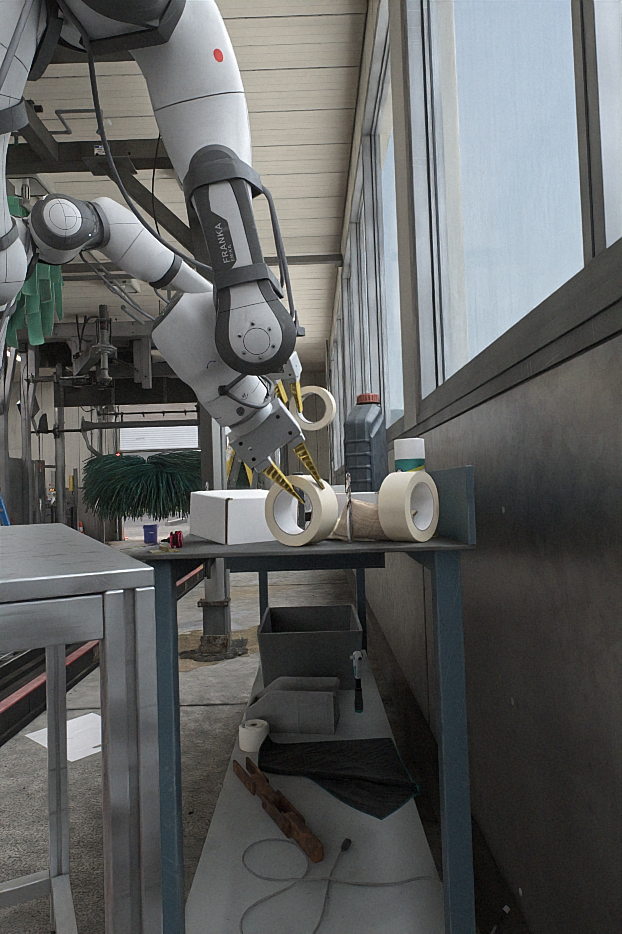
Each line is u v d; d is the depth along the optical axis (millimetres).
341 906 1051
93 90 668
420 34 2107
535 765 1072
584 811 877
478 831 1469
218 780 2040
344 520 994
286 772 1536
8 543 807
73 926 1174
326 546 942
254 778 1460
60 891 1280
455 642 911
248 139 698
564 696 935
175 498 10121
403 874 1132
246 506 1046
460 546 896
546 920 1043
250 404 828
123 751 472
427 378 2066
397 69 2271
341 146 4556
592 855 855
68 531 1045
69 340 8227
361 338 4993
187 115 661
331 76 3778
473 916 897
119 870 467
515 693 1169
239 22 3319
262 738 1693
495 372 1205
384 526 957
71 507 11241
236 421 842
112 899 464
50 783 1336
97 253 6410
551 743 994
